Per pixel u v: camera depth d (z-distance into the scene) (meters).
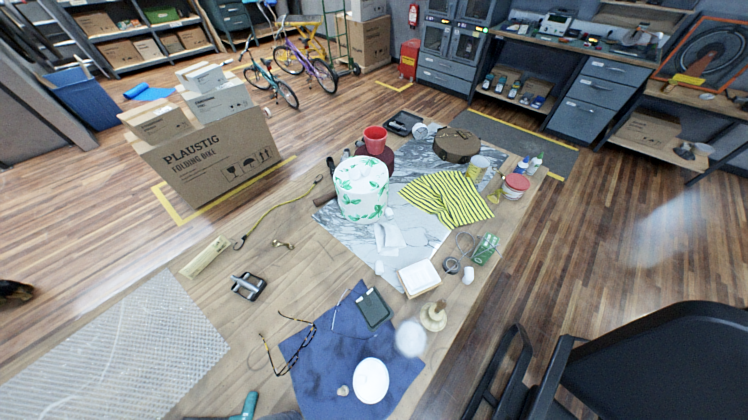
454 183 1.084
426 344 0.670
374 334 0.684
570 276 1.684
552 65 2.837
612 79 2.184
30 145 2.405
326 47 4.715
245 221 0.938
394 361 0.643
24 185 2.207
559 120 2.645
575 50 2.220
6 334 1.417
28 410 0.572
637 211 2.075
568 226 1.964
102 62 3.710
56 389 0.598
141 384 0.606
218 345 0.664
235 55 4.388
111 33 3.405
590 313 1.525
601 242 1.868
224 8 4.015
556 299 1.580
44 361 0.636
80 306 1.523
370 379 0.534
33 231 1.884
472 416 1.185
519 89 3.107
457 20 2.801
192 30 4.063
